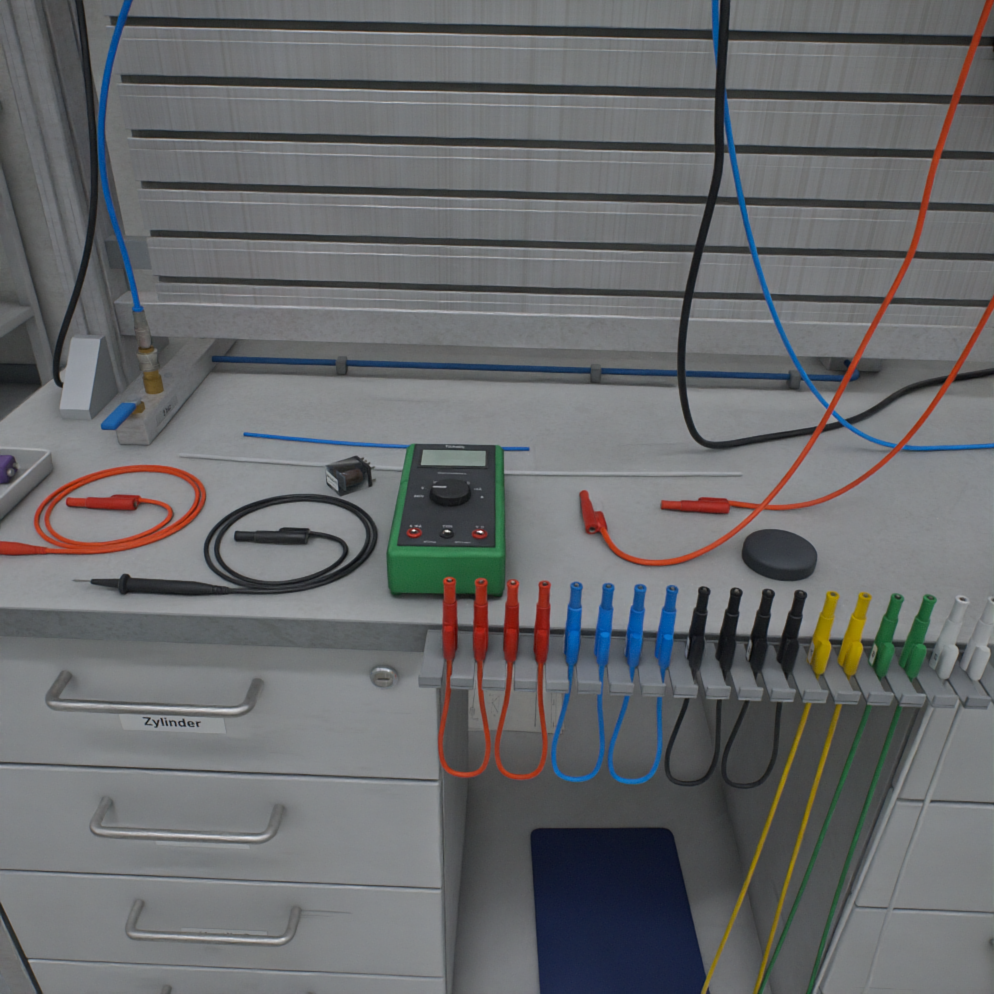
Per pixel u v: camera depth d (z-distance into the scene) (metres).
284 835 0.799
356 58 0.818
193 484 0.797
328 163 0.869
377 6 0.795
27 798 0.785
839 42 0.807
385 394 0.989
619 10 0.790
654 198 0.887
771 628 0.639
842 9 0.783
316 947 0.892
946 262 0.898
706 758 1.386
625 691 0.582
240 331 0.961
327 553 0.712
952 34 0.790
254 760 0.748
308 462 0.838
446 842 0.851
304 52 0.817
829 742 0.639
